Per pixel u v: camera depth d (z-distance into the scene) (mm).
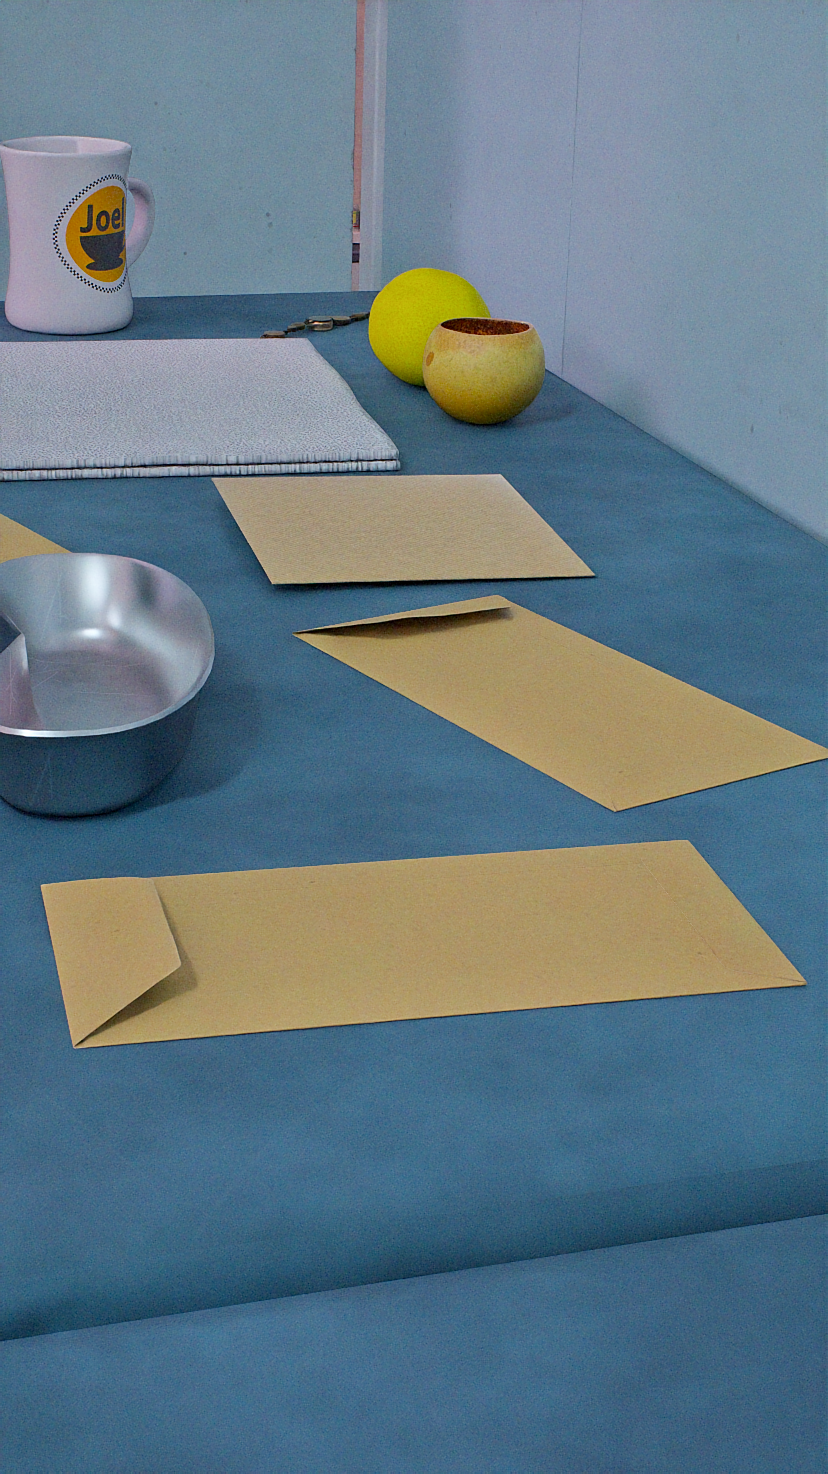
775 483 1280
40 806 803
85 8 1843
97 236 1547
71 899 746
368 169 1951
